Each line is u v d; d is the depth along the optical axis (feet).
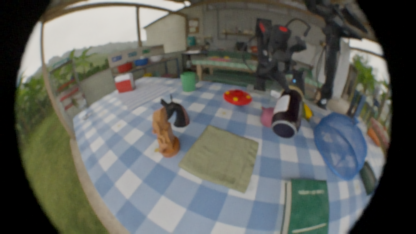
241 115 1.316
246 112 1.368
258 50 1.455
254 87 1.811
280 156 0.770
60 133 3.668
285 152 0.794
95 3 1.982
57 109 2.244
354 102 3.497
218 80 5.948
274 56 0.888
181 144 0.965
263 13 7.377
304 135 0.921
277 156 0.777
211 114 1.353
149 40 14.852
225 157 0.806
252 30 9.078
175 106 1.044
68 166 2.061
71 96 3.098
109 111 1.494
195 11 10.003
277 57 0.843
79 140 0.857
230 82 5.718
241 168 0.720
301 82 0.754
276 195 0.500
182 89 2.000
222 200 0.544
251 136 1.013
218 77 6.246
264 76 1.568
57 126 4.289
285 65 0.780
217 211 0.482
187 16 10.721
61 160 2.052
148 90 2.149
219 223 0.412
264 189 0.563
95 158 0.710
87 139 0.904
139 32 6.366
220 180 0.639
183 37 12.686
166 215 0.448
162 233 0.336
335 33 0.230
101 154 0.770
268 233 0.286
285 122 0.596
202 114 1.358
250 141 0.942
